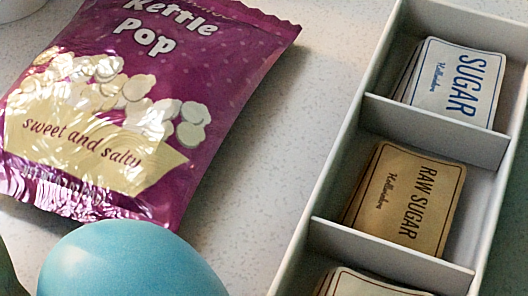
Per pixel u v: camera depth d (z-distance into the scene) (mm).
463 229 337
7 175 339
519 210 347
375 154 352
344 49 406
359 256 316
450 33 396
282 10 423
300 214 343
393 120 355
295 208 345
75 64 351
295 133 371
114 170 330
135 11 378
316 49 405
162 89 343
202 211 343
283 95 386
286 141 368
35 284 320
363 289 305
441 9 387
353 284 306
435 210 333
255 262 328
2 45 402
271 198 348
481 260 297
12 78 388
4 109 349
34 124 343
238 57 367
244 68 366
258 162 360
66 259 266
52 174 335
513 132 336
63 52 360
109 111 339
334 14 422
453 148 353
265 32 388
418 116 347
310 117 377
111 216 325
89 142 335
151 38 362
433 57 383
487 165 353
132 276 257
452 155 357
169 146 332
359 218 331
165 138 332
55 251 273
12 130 344
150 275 258
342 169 354
